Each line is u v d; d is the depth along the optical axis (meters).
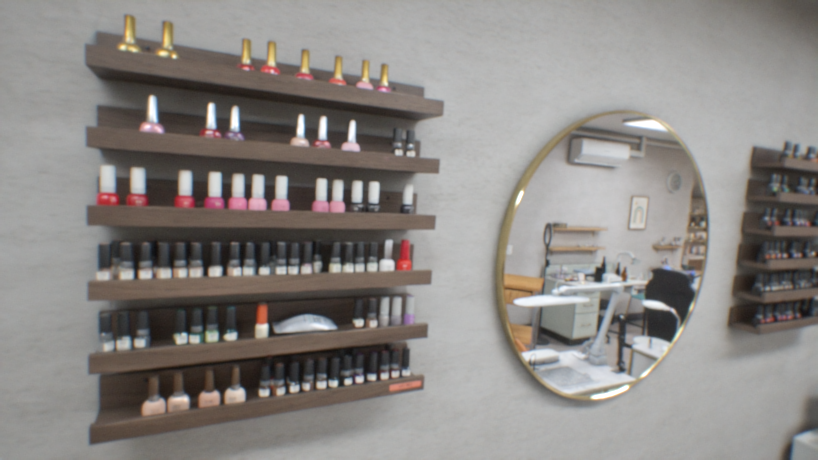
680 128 1.342
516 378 1.176
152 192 0.752
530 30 1.061
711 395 1.592
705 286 1.496
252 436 0.888
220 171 0.804
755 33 1.447
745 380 1.681
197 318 0.745
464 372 1.099
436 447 1.090
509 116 1.065
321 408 0.945
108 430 0.688
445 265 1.037
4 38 0.656
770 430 1.813
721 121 1.425
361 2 0.878
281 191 0.781
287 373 0.892
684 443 1.555
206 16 0.765
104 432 0.686
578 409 1.296
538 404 1.223
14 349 0.706
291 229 0.872
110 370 0.679
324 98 0.770
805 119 1.642
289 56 0.832
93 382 0.758
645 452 1.462
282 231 0.865
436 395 1.071
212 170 0.798
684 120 1.346
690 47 1.317
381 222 0.845
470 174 1.037
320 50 0.855
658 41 1.256
